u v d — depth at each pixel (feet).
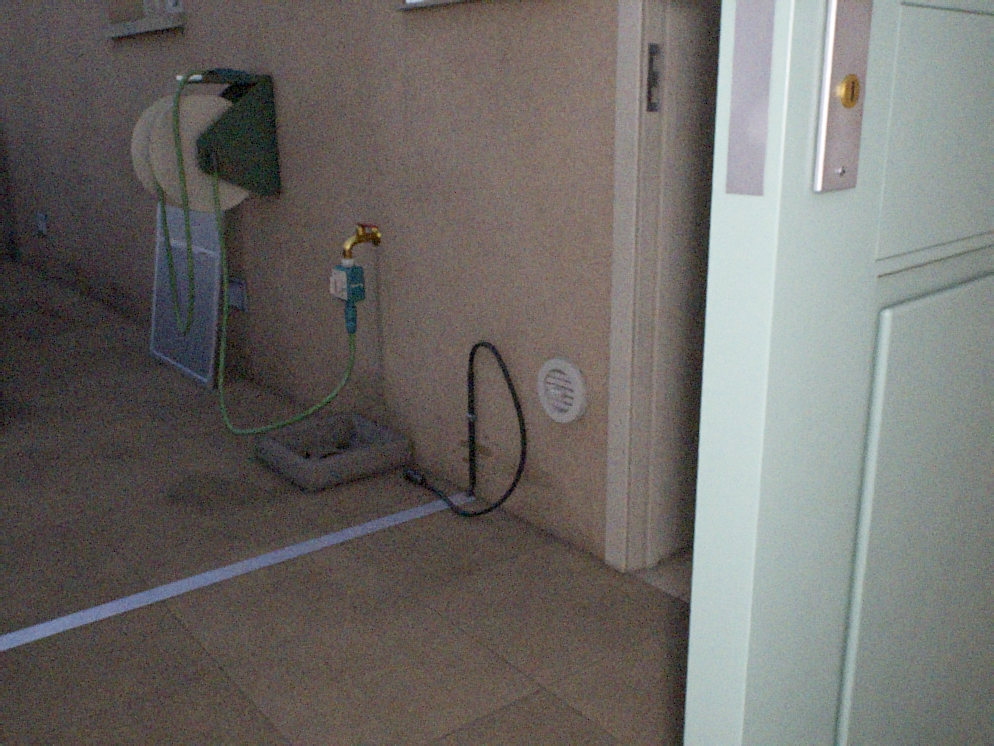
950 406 2.267
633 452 6.292
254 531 7.223
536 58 6.364
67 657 5.613
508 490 7.232
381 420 8.891
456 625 5.918
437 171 7.483
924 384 2.136
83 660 5.581
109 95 13.352
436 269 7.735
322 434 8.907
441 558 6.773
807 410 1.758
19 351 12.492
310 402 10.017
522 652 5.618
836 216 1.692
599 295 6.291
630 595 6.245
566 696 5.204
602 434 6.509
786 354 1.666
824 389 1.788
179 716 5.066
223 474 8.327
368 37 7.919
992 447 2.524
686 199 6.089
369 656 5.592
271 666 5.503
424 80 7.405
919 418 2.154
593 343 6.419
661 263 6.013
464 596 6.252
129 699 5.215
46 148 16.464
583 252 6.338
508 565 6.660
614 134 5.930
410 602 6.186
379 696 5.217
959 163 2.005
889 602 2.246
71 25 14.147
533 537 7.083
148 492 7.961
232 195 9.435
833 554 1.955
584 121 6.115
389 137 7.936
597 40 5.902
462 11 6.889
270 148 9.519
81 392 10.708
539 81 6.381
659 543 6.665
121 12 12.879
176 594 6.301
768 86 1.526
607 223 6.115
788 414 1.713
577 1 5.977
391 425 8.760
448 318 7.724
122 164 13.438
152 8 13.111
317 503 7.714
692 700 1.906
